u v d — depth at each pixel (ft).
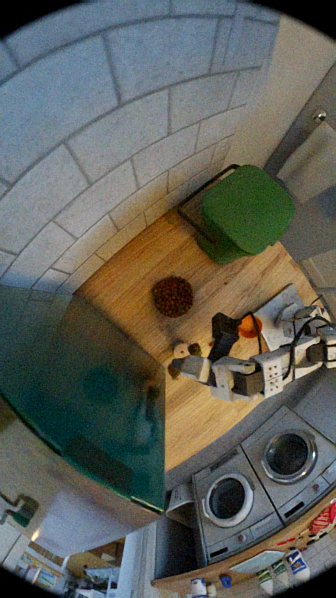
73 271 1.108
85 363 0.633
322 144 1.044
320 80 0.604
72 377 0.505
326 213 1.741
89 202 0.716
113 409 0.514
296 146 1.420
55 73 0.189
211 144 0.900
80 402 0.436
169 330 1.374
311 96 0.819
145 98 0.406
